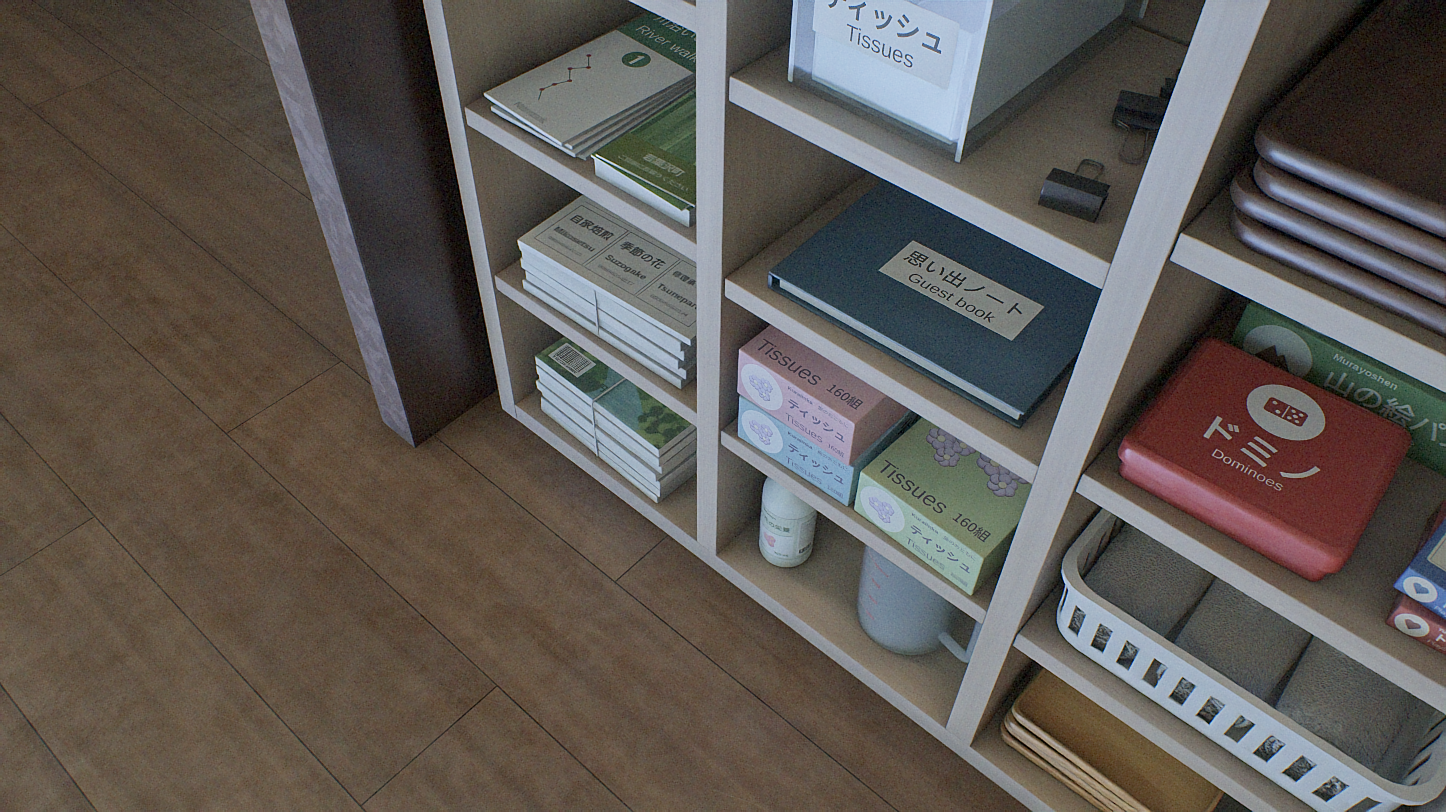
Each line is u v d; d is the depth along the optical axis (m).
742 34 0.690
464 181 1.008
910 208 0.857
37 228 1.444
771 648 1.047
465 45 0.910
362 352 1.147
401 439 1.213
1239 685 0.747
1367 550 0.647
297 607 1.069
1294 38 0.522
